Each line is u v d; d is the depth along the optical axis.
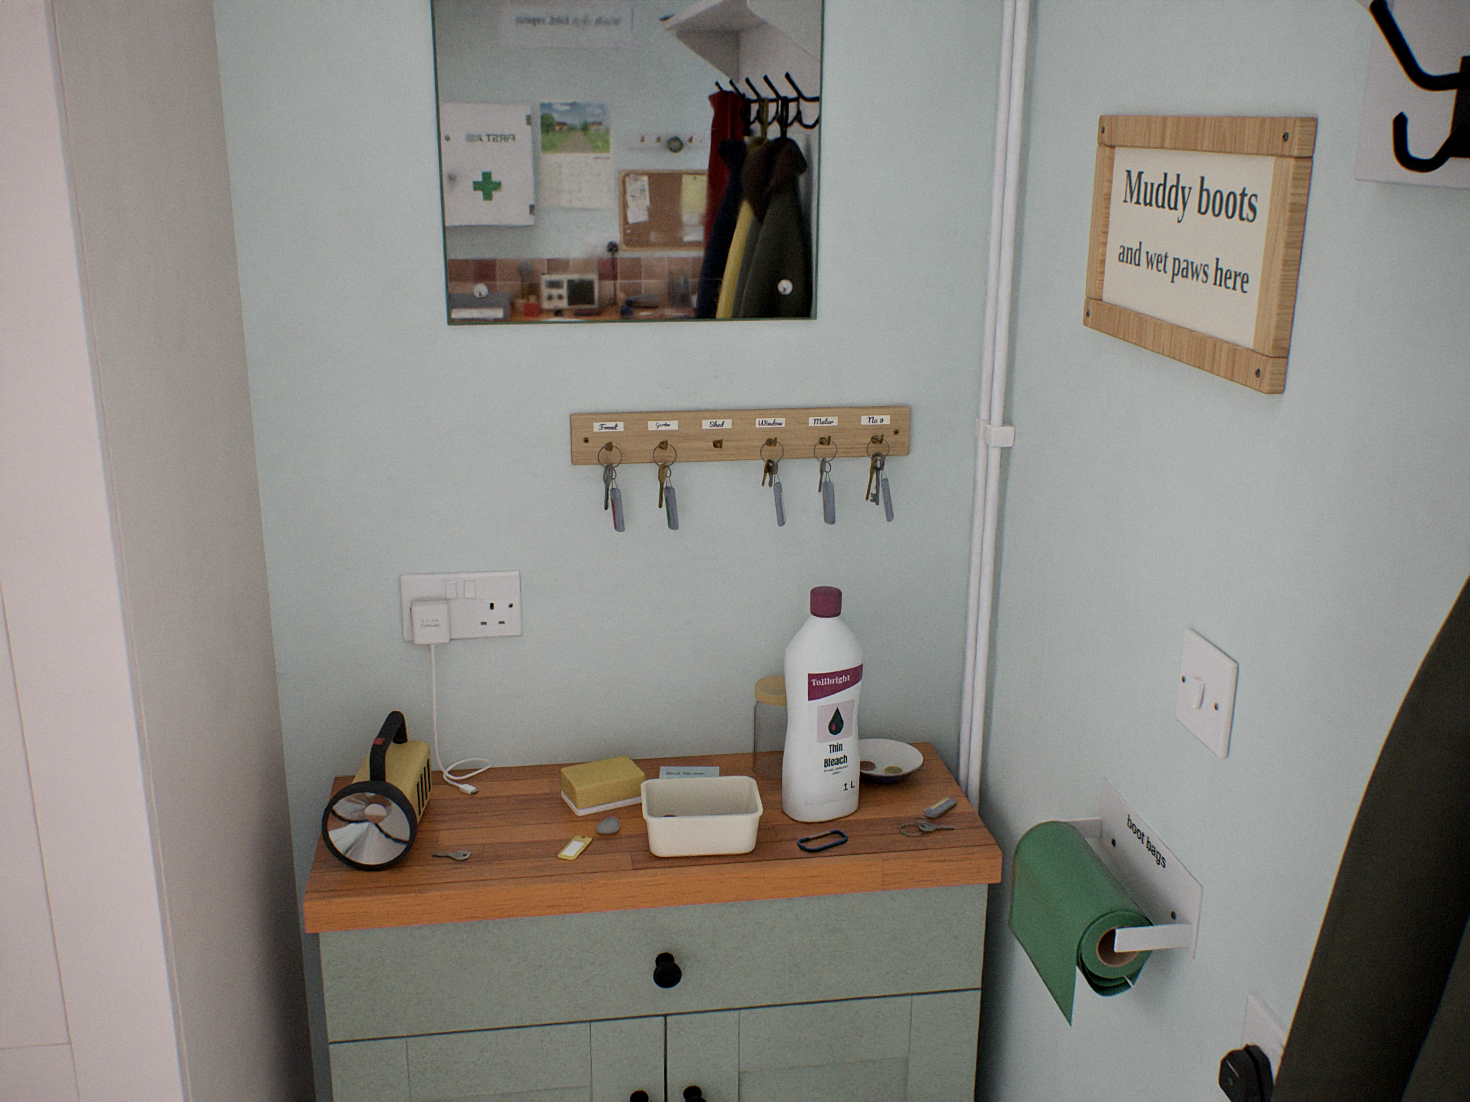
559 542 1.757
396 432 1.688
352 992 1.570
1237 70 1.119
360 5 1.547
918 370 1.759
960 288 1.736
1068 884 1.307
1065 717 1.530
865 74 1.645
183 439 1.316
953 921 1.657
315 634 1.746
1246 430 1.126
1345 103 0.976
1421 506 0.910
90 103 1.063
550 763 1.842
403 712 1.792
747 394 1.736
